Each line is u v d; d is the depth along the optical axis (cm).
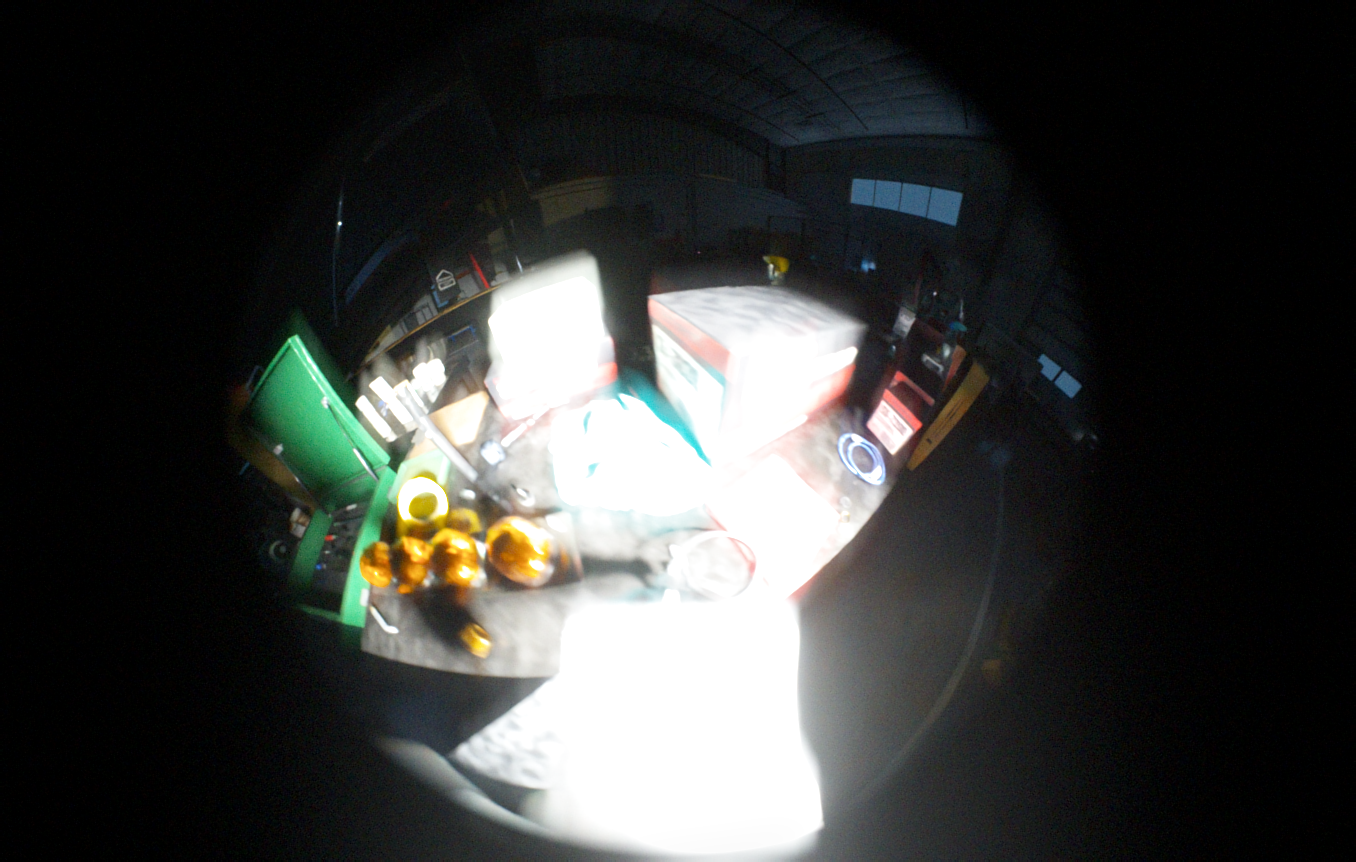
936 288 110.2
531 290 209.0
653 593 17.3
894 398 30.2
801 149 410.8
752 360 23.3
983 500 62.2
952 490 86.1
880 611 54.5
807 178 495.1
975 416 136.1
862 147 218.3
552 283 248.6
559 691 12.8
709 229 568.5
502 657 12.9
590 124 307.2
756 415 31.0
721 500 31.7
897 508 97.3
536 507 32.0
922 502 92.1
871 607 58.8
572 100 205.3
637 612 5.2
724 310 30.8
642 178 399.6
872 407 44.0
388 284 114.6
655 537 28.9
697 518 30.7
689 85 195.9
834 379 37.3
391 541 20.0
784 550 24.7
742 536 27.2
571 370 46.2
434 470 35.6
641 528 30.0
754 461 37.1
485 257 248.2
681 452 36.8
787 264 57.8
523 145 283.2
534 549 20.4
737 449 35.1
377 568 10.9
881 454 33.6
